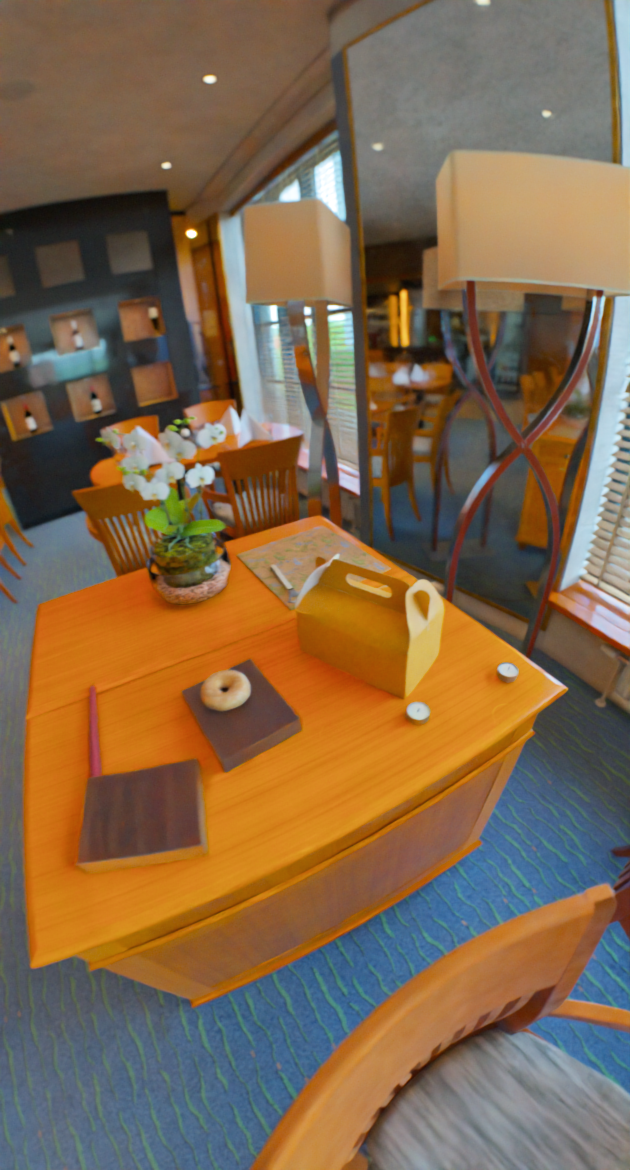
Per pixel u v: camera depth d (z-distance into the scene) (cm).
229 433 290.2
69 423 364.7
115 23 88.3
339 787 58.4
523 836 116.6
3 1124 53.4
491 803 92.6
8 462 352.9
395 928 99.9
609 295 85.5
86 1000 84.6
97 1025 79.2
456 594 216.2
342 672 78.1
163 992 88.1
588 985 76.7
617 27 49.8
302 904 69.6
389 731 65.9
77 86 124.0
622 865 101.2
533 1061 41.8
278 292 112.9
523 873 106.8
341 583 77.2
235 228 337.5
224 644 89.0
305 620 78.1
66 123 153.8
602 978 77.1
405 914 102.9
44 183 219.3
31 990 84.9
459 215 71.7
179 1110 63.1
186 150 224.5
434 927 98.6
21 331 317.3
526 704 66.6
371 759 61.8
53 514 401.3
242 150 234.3
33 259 276.3
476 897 103.7
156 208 298.3
